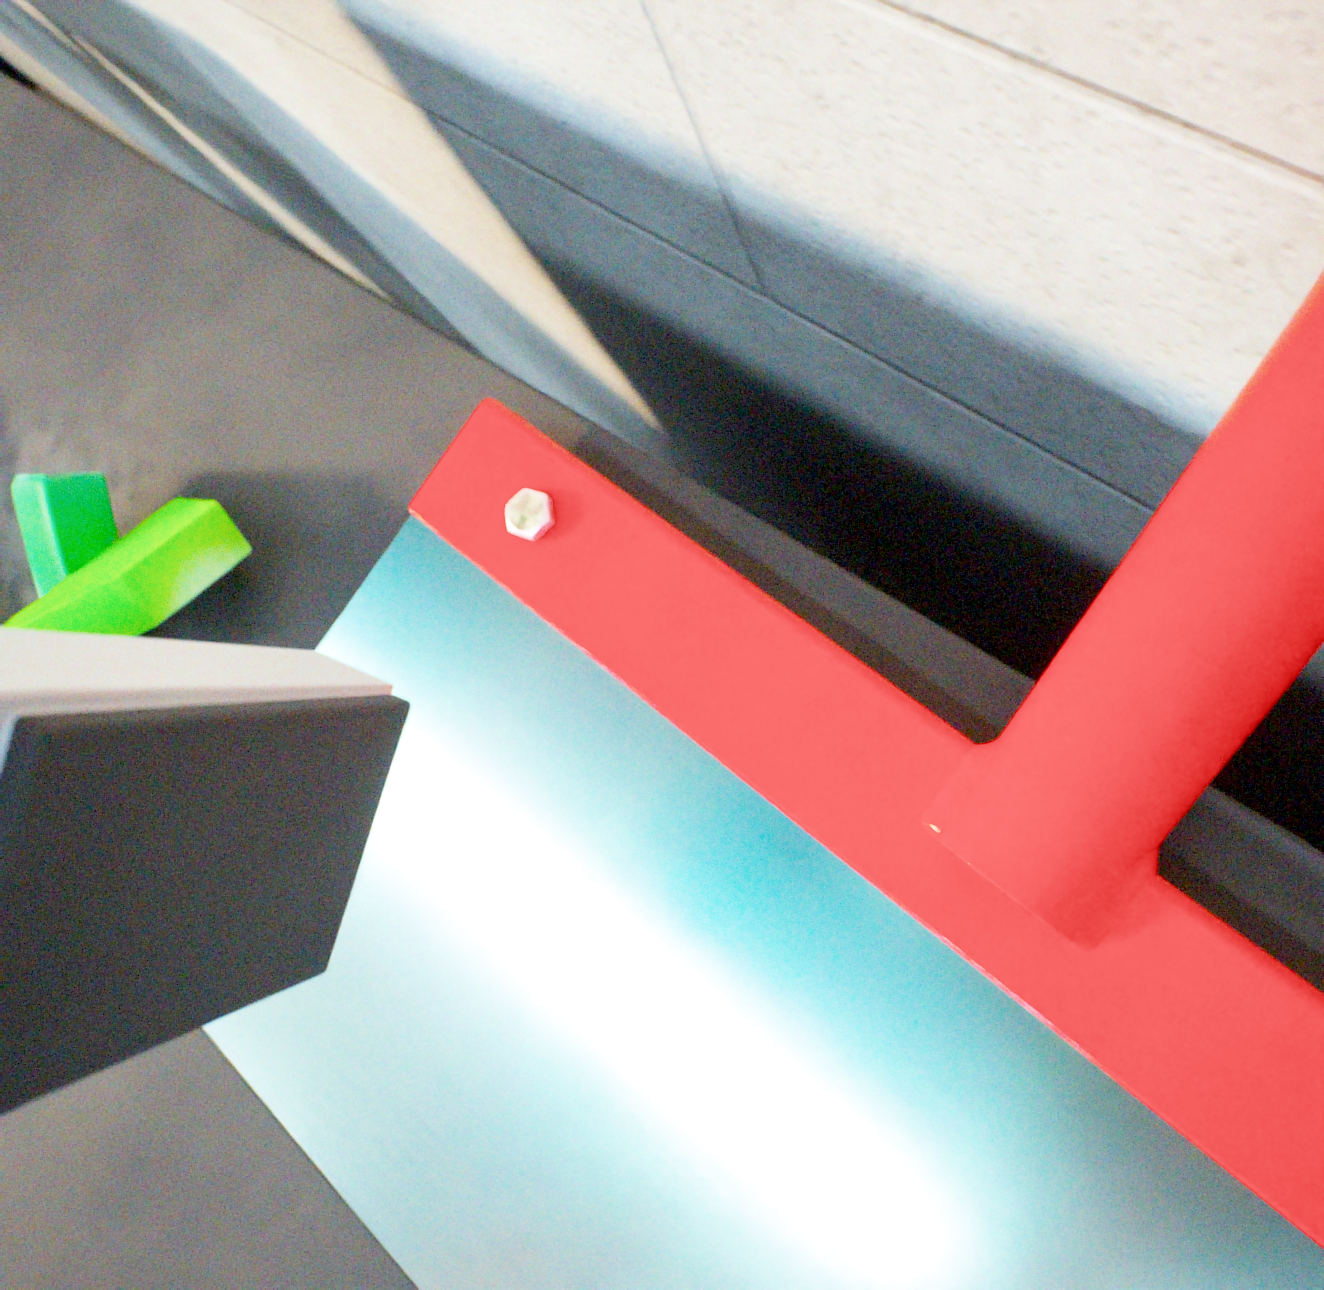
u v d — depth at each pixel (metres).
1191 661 0.187
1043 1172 0.195
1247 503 0.188
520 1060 0.231
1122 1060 0.192
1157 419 0.331
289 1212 0.253
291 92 0.682
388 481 0.284
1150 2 0.192
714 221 0.419
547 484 0.249
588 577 0.242
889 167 0.300
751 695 0.225
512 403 0.277
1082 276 0.286
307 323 0.302
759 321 0.493
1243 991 0.188
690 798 0.228
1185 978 0.191
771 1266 0.207
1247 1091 0.185
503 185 0.563
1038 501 0.469
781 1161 0.210
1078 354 0.326
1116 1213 0.191
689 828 0.227
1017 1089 0.199
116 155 0.337
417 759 0.251
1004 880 0.192
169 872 0.062
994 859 0.193
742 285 0.464
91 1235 0.267
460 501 0.256
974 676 0.230
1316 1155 0.180
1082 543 0.481
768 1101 0.213
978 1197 0.198
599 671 0.240
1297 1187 0.180
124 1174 0.267
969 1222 0.198
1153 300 0.275
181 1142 0.264
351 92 0.591
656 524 0.239
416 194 0.715
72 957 0.058
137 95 1.156
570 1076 0.226
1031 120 0.242
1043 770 0.193
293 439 0.295
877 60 0.259
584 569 0.242
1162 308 0.276
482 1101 0.232
